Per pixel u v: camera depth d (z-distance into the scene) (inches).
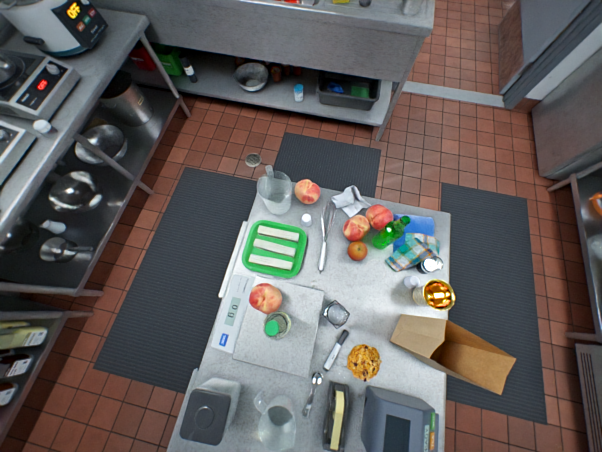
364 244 30.25
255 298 24.91
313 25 52.02
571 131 67.43
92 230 61.51
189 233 70.22
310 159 78.81
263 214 34.00
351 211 33.72
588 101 64.46
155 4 55.27
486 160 78.97
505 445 53.67
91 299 64.14
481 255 67.99
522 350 59.94
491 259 67.66
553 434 54.36
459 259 67.60
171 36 61.76
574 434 54.34
